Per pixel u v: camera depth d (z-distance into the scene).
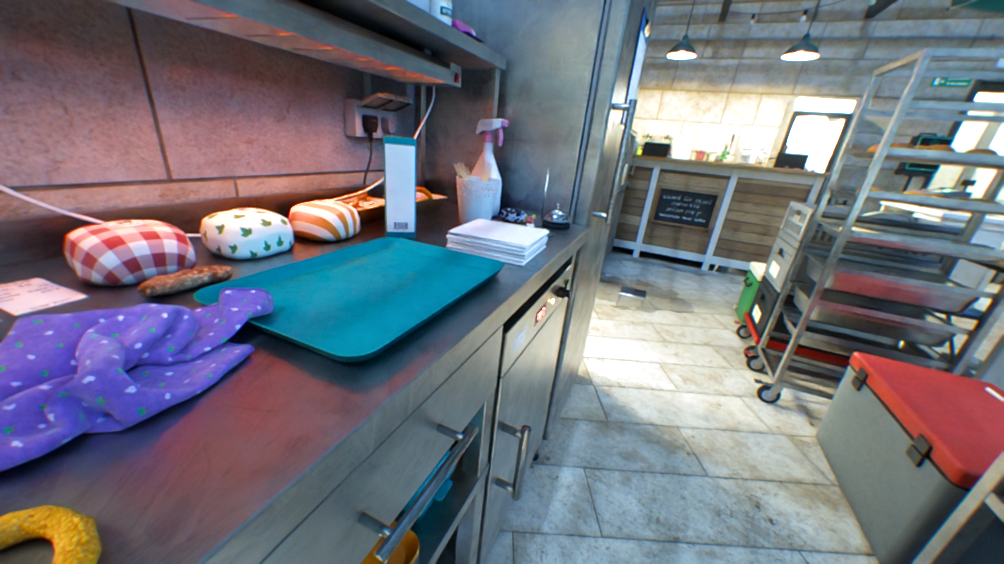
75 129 0.567
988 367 1.571
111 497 0.221
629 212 4.153
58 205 0.569
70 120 0.560
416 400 0.367
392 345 0.397
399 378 0.352
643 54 1.299
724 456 1.518
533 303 0.793
